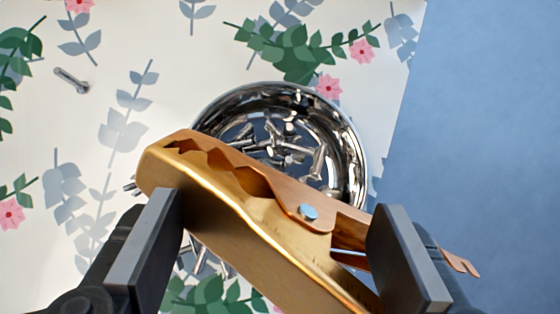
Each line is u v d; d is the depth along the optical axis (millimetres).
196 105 325
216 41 336
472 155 1244
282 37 345
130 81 321
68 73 291
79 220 299
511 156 1262
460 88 1276
